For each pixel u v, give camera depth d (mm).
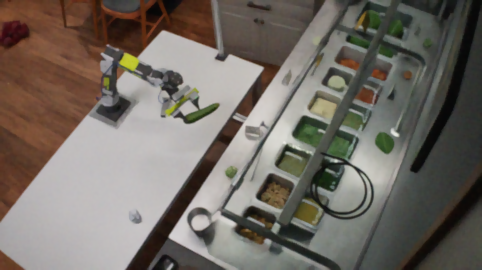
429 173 772
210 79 2459
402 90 2213
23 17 4050
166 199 2064
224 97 2384
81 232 1982
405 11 2551
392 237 939
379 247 1163
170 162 2174
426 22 2495
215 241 1815
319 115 2140
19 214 2040
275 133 2098
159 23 3859
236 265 1754
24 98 3457
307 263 1745
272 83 2267
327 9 2573
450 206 365
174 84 1976
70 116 3327
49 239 1965
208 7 3948
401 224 876
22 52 3767
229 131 3186
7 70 3652
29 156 3137
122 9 3305
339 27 1763
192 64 2528
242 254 1779
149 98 2404
